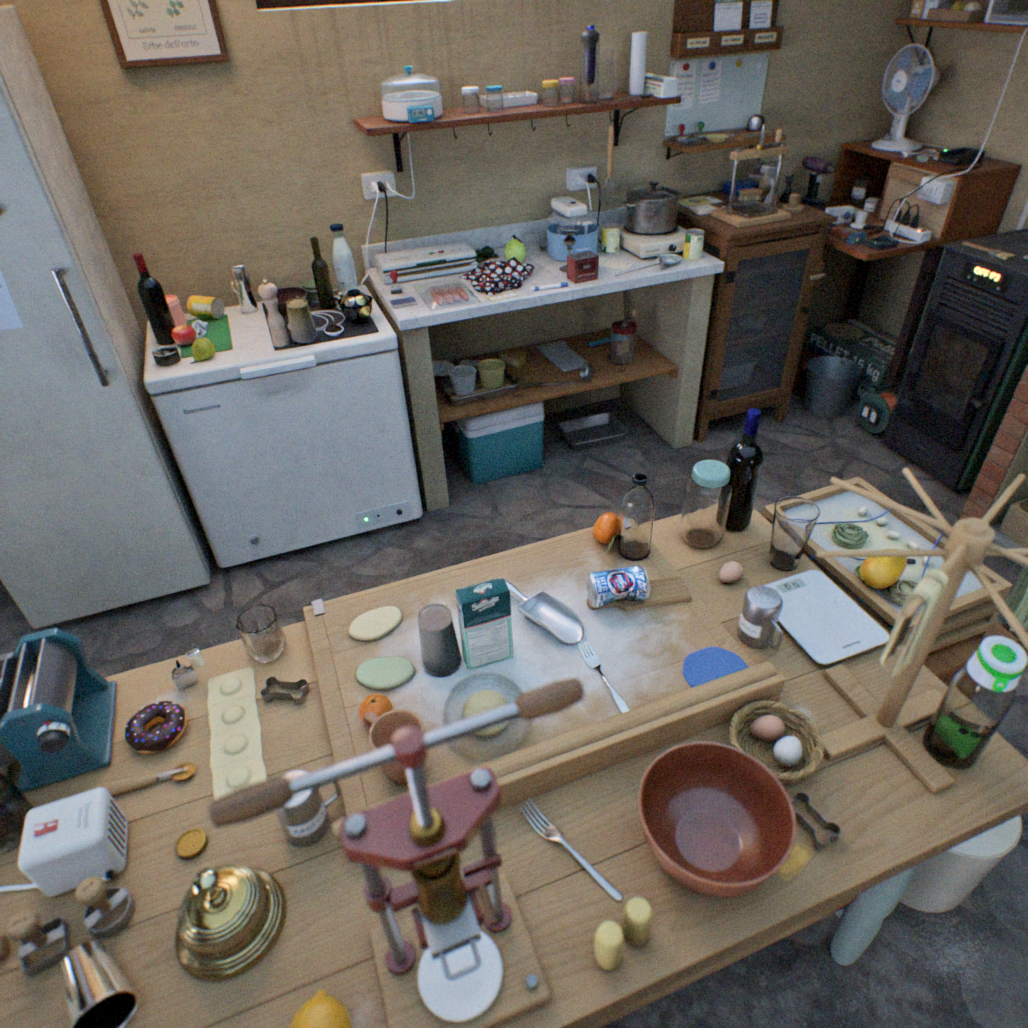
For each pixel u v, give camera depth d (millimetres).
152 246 2610
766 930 985
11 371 2036
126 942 994
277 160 2598
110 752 1223
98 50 2250
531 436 3165
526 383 3015
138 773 1203
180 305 2758
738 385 3284
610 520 1553
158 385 2273
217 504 2590
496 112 2594
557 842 1085
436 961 935
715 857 1052
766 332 3162
